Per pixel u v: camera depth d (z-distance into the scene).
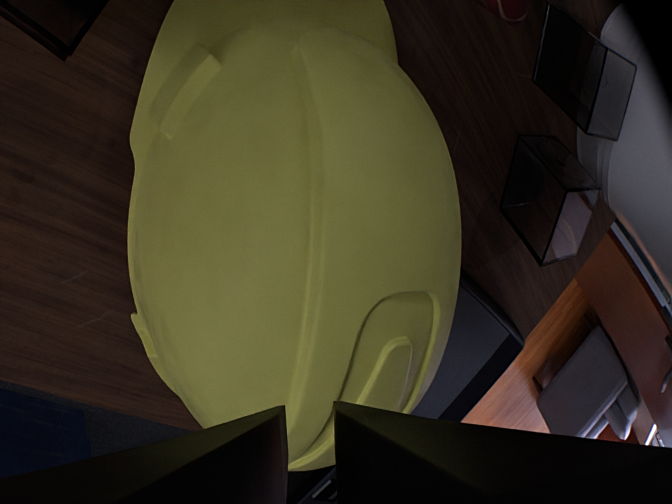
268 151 0.189
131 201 0.267
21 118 0.244
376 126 0.176
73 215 0.302
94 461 0.053
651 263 0.318
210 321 0.215
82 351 0.386
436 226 0.188
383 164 0.176
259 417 0.084
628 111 0.266
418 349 0.216
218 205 0.201
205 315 0.216
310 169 0.184
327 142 0.176
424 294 0.201
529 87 0.316
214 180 0.202
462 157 0.359
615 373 2.396
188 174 0.214
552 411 2.822
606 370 2.465
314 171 0.182
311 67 0.184
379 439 0.054
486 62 0.295
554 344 2.826
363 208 0.177
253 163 0.192
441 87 0.306
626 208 0.324
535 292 0.546
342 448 0.081
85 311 0.360
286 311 0.199
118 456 0.055
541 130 0.354
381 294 0.188
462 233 0.425
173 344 0.242
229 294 0.205
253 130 0.193
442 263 0.196
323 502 2.834
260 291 0.199
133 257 0.281
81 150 0.273
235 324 0.209
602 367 2.497
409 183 0.179
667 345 0.760
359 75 0.181
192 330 0.224
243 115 0.197
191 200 0.211
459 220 0.203
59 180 0.281
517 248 0.468
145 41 0.239
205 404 0.246
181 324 0.229
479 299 0.446
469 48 0.284
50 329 0.360
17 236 0.297
